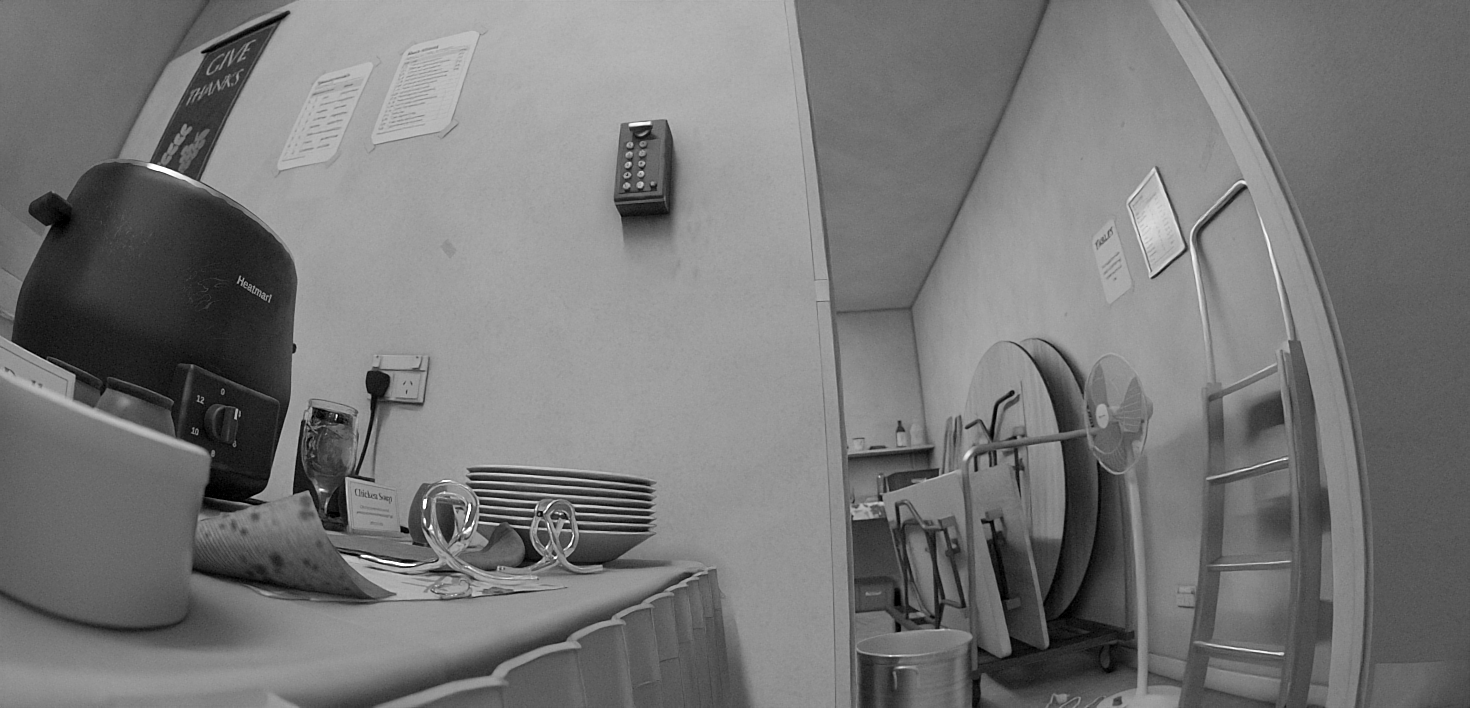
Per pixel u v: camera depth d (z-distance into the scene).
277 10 1.410
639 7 1.115
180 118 1.253
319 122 1.099
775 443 0.723
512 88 1.051
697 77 1.007
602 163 0.943
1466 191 0.329
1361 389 0.580
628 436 0.744
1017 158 2.830
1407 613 0.321
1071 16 2.030
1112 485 1.894
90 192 0.282
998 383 2.735
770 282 0.822
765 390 0.755
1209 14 0.952
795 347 0.777
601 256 0.867
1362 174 0.578
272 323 0.429
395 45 1.179
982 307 3.544
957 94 2.827
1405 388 0.467
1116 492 1.857
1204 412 1.197
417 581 0.245
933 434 4.822
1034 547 2.080
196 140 1.176
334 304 0.881
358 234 0.941
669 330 0.805
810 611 0.625
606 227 0.888
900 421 4.995
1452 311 0.368
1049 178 2.472
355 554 0.294
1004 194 3.062
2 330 0.492
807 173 0.895
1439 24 0.320
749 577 0.651
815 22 2.421
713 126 0.954
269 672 0.072
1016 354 2.508
